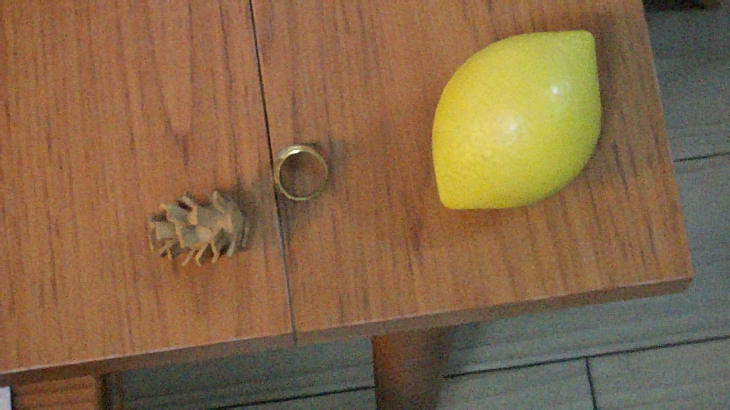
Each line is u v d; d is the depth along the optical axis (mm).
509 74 712
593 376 1490
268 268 748
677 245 751
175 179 757
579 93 715
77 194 755
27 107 765
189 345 739
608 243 751
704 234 1522
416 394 1216
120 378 1283
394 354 1112
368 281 746
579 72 719
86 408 1026
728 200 1529
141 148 761
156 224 728
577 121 715
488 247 750
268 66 770
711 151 1540
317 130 763
